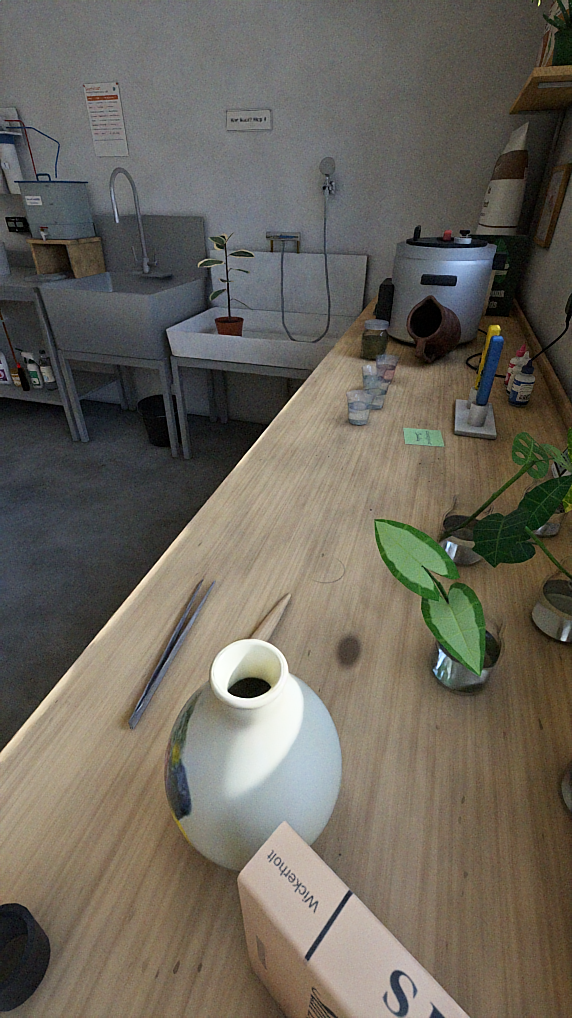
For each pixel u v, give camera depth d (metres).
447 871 0.335
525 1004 0.280
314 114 2.154
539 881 0.331
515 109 1.799
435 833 0.355
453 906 0.319
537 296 1.676
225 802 0.253
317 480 0.791
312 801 0.265
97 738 0.416
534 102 1.660
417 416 1.018
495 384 1.189
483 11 1.818
